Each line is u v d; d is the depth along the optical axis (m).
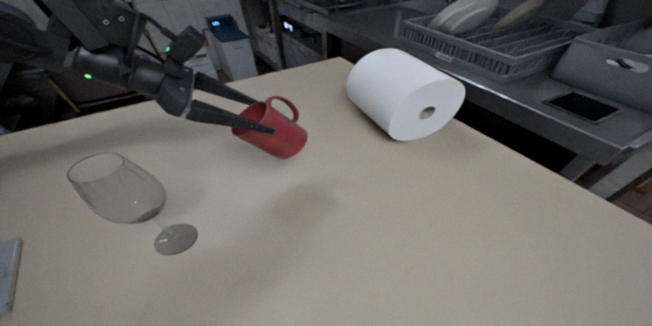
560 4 1.194
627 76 0.777
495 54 0.885
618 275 0.434
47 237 0.502
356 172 0.611
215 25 2.494
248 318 0.397
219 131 0.732
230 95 0.462
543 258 0.457
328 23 1.412
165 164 0.641
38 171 0.630
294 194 0.567
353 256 0.465
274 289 0.427
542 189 0.567
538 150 0.900
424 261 0.456
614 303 0.404
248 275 0.444
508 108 0.822
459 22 1.013
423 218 0.519
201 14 2.497
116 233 0.506
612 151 0.657
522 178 0.590
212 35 2.516
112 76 0.335
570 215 0.519
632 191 1.614
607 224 0.503
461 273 0.441
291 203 0.550
